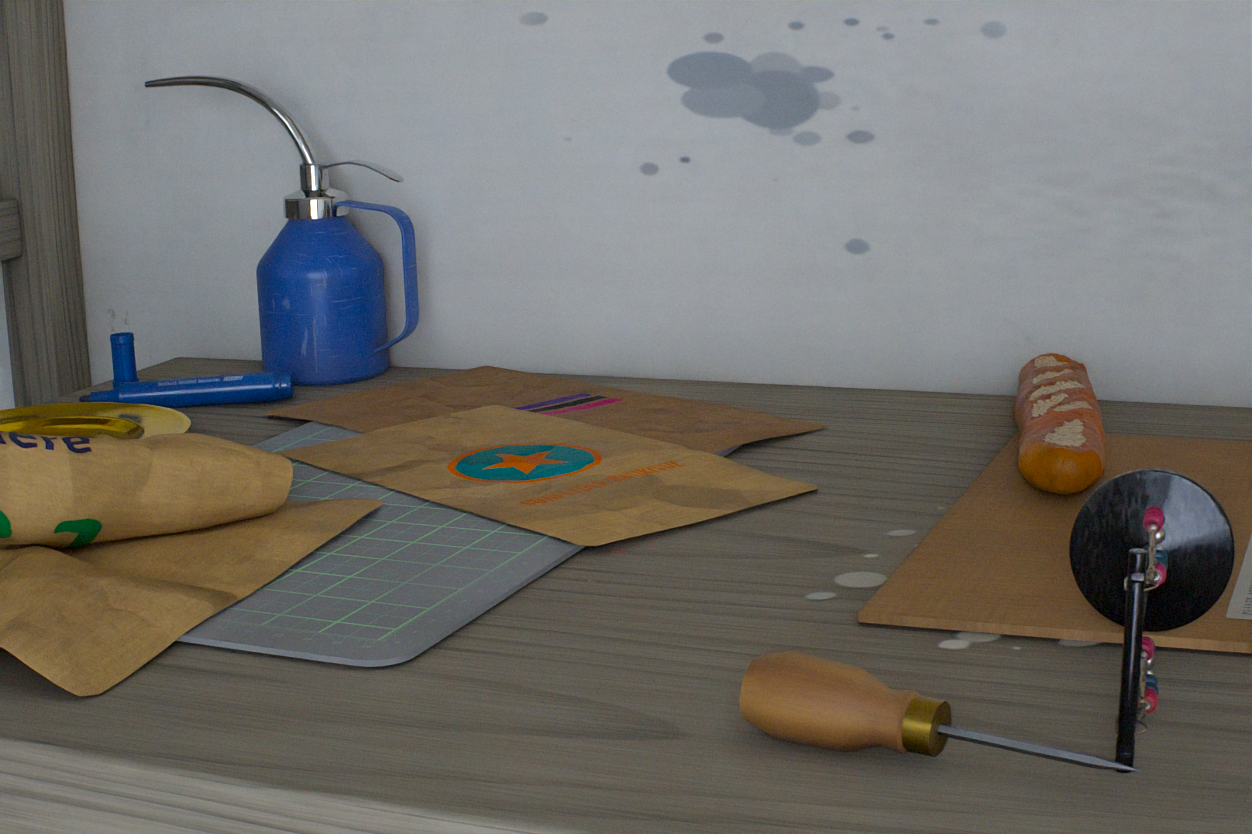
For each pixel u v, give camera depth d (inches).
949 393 43.06
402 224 45.94
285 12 48.18
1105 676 25.68
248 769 23.75
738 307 45.26
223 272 50.51
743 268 45.00
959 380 43.59
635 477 36.06
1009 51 41.56
